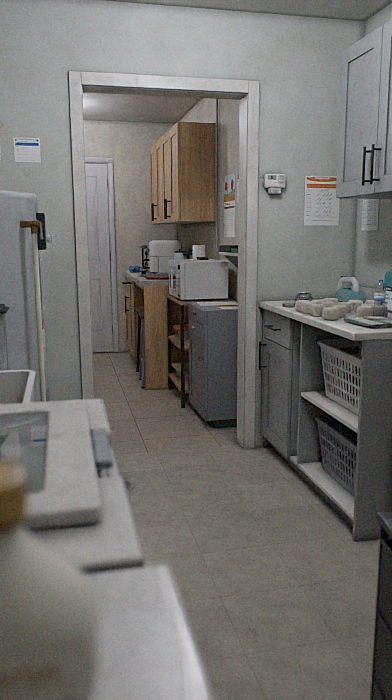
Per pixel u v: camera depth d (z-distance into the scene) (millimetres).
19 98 2978
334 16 3215
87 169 6167
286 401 3152
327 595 2136
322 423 2888
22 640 288
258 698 1663
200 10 3090
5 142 3001
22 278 2644
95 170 6186
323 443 2947
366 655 1831
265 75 3225
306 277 3493
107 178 6255
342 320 2663
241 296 3495
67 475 834
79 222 3139
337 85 3322
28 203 2645
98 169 6191
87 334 3258
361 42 2709
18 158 3027
